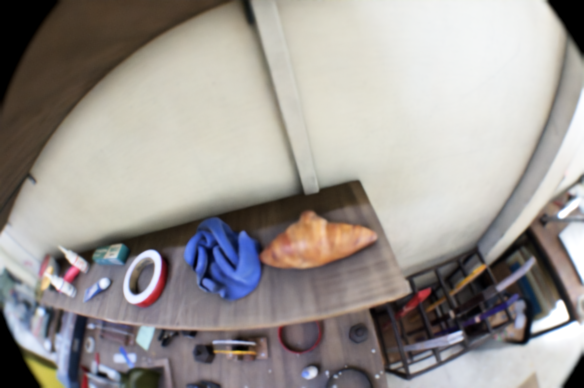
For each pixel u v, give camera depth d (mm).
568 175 508
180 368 569
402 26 169
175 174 287
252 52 186
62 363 391
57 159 195
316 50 193
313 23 169
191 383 491
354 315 637
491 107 250
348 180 349
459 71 208
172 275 287
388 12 157
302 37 180
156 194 308
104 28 52
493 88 221
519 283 731
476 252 674
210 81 201
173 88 195
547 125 264
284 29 171
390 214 440
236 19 154
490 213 548
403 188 383
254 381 528
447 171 363
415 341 1024
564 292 343
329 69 212
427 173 360
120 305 257
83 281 314
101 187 268
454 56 192
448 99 245
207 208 352
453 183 394
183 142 252
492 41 159
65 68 53
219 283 257
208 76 196
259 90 221
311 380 509
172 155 262
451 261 684
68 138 181
